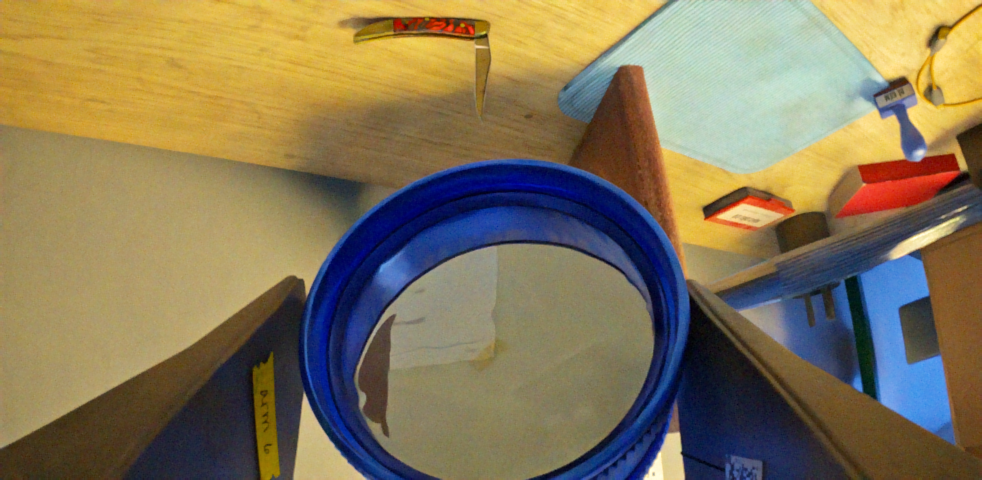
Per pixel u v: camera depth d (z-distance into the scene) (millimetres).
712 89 409
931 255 642
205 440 55
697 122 456
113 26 276
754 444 60
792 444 51
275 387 76
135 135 393
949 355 593
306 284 474
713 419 72
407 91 394
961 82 391
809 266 93
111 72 315
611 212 96
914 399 1299
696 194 611
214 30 305
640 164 355
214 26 301
